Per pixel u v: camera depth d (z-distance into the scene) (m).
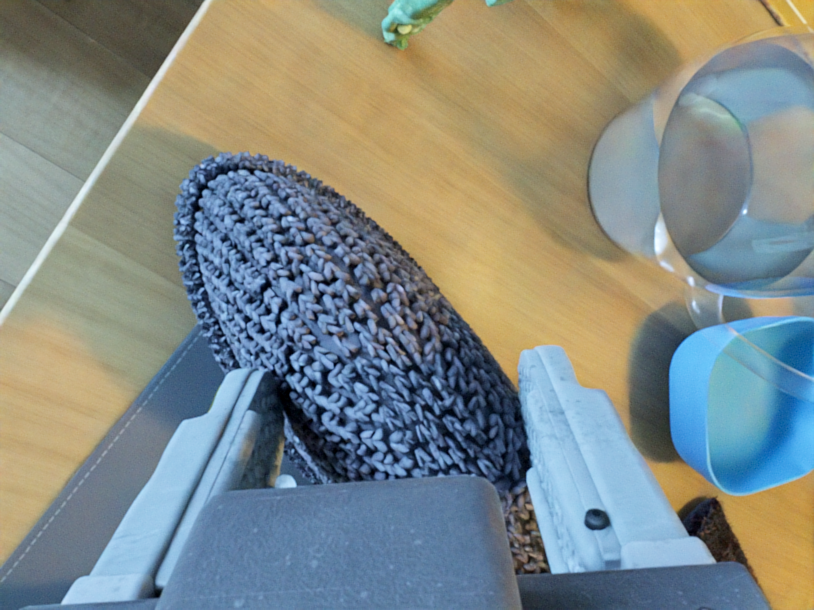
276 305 0.147
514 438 0.147
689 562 0.084
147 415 0.266
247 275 0.154
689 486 0.382
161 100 0.252
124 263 0.256
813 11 0.354
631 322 0.349
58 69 0.871
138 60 0.903
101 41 0.884
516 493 0.143
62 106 0.879
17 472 0.254
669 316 0.357
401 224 0.294
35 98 0.867
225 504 0.060
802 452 0.360
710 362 0.316
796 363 0.366
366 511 0.057
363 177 0.285
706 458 0.323
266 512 0.058
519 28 0.300
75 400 0.258
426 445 0.137
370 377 0.136
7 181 0.870
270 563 0.052
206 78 0.257
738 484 0.344
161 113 0.253
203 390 0.272
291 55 0.267
